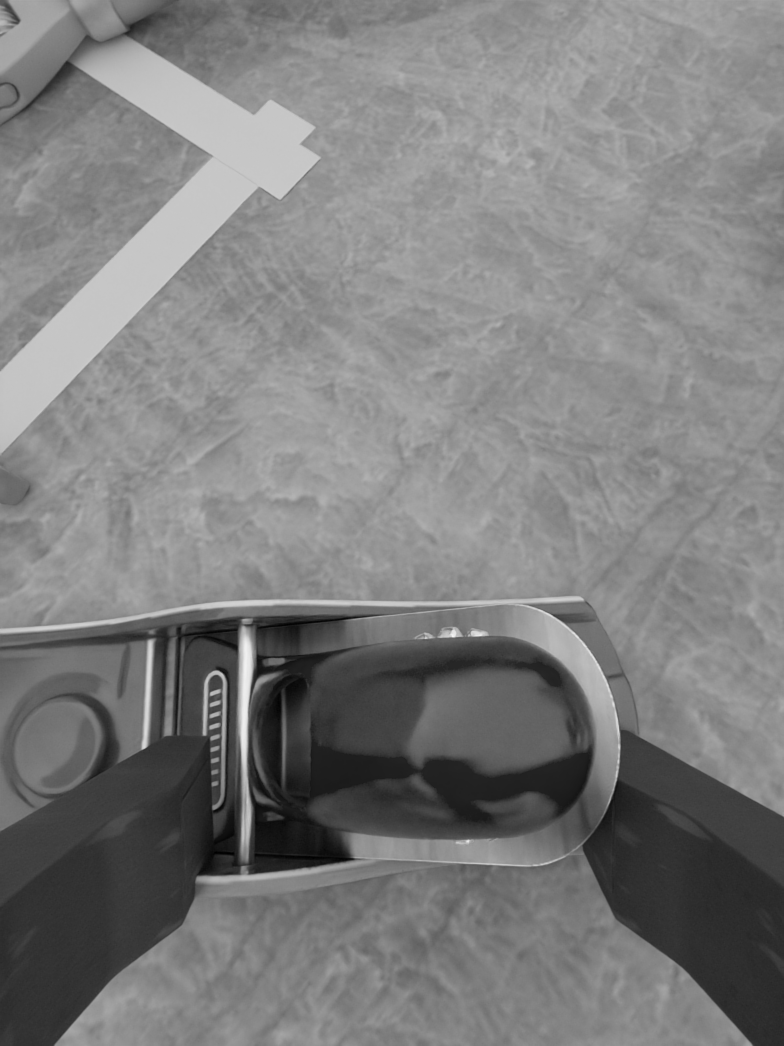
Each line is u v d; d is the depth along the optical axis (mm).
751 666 150
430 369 175
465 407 171
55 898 90
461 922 140
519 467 166
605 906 139
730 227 181
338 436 171
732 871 92
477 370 174
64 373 180
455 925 140
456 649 107
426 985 137
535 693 101
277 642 145
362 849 127
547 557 160
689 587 156
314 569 162
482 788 96
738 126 189
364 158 194
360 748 101
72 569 165
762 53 196
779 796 143
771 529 158
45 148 202
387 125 197
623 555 159
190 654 150
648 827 107
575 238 183
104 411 177
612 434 167
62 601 163
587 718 104
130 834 104
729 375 169
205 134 199
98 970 99
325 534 164
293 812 118
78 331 184
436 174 191
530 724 98
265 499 168
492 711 98
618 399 169
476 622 128
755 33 198
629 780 112
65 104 206
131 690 152
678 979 135
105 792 109
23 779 144
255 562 163
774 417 166
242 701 134
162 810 109
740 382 169
